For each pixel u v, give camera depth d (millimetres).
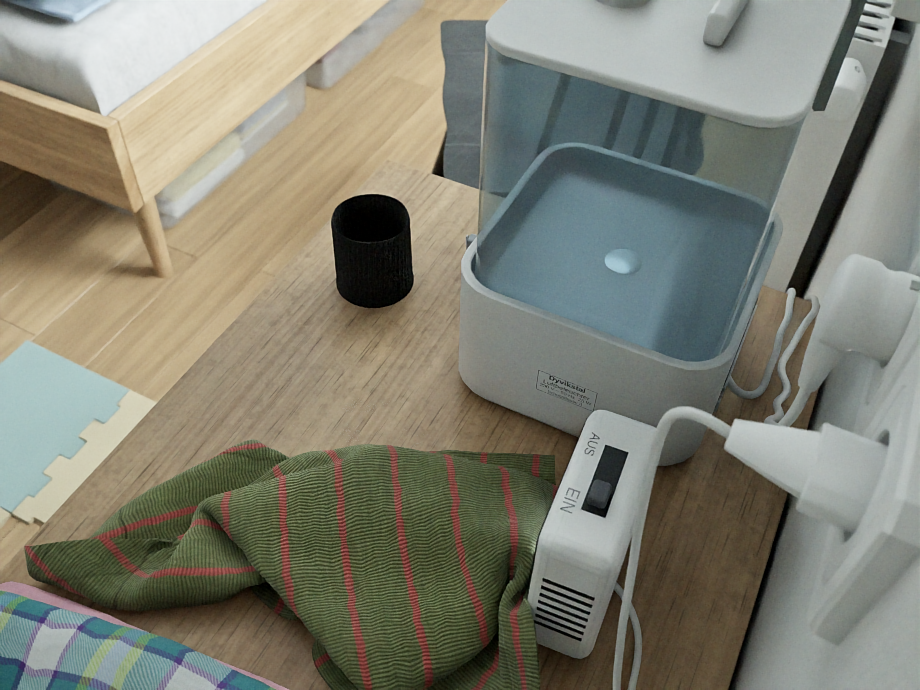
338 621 447
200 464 528
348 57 2385
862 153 1219
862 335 328
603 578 389
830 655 286
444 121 2188
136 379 1610
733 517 526
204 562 470
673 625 480
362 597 464
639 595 491
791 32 408
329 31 1978
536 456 550
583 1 423
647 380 487
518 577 451
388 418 571
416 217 707
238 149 2031
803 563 409
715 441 564
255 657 462
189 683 406
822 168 1124
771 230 555
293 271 662
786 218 1200
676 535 517
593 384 511
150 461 544
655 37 401
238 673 422
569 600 416
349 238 647
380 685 431
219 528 493
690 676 460
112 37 1501
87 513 518
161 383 1605
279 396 581
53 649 425
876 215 699
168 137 1614
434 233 695
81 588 469
